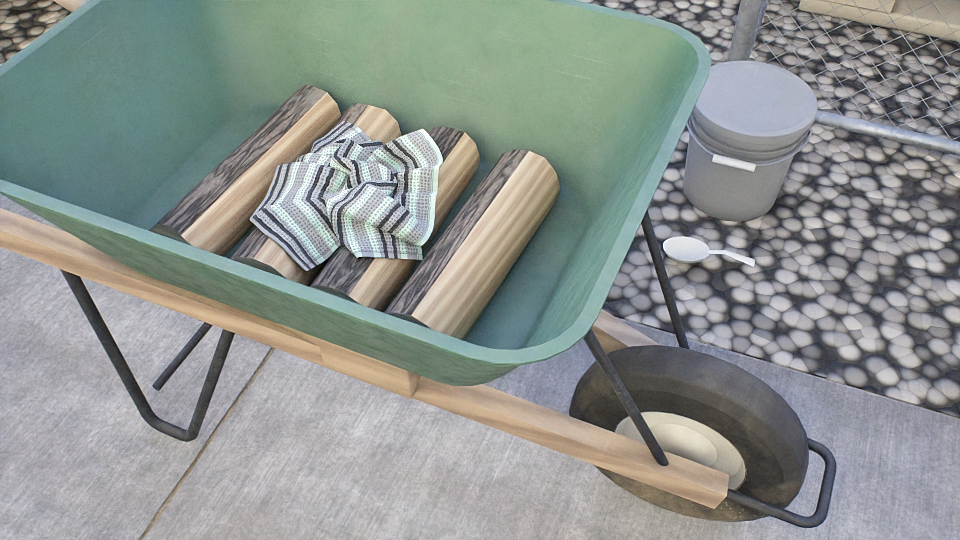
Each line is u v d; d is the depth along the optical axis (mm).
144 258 1230
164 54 1498
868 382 1785
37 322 1894
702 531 1576
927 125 2318
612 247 1041
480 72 1478
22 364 1821
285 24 1582
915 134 2175
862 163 2221
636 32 1359
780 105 1935
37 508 1609
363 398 1764
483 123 1511
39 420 1732
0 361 1826
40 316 1904
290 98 1541
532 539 1567
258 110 1637
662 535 1571
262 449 1688
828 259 2007
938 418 1729
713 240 2047
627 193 1196
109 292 1949
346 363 1393
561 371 1805
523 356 936
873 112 2355
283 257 1293
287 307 1151
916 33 2593
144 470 1659
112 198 1421
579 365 1815
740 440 1356
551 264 1382
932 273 1978
